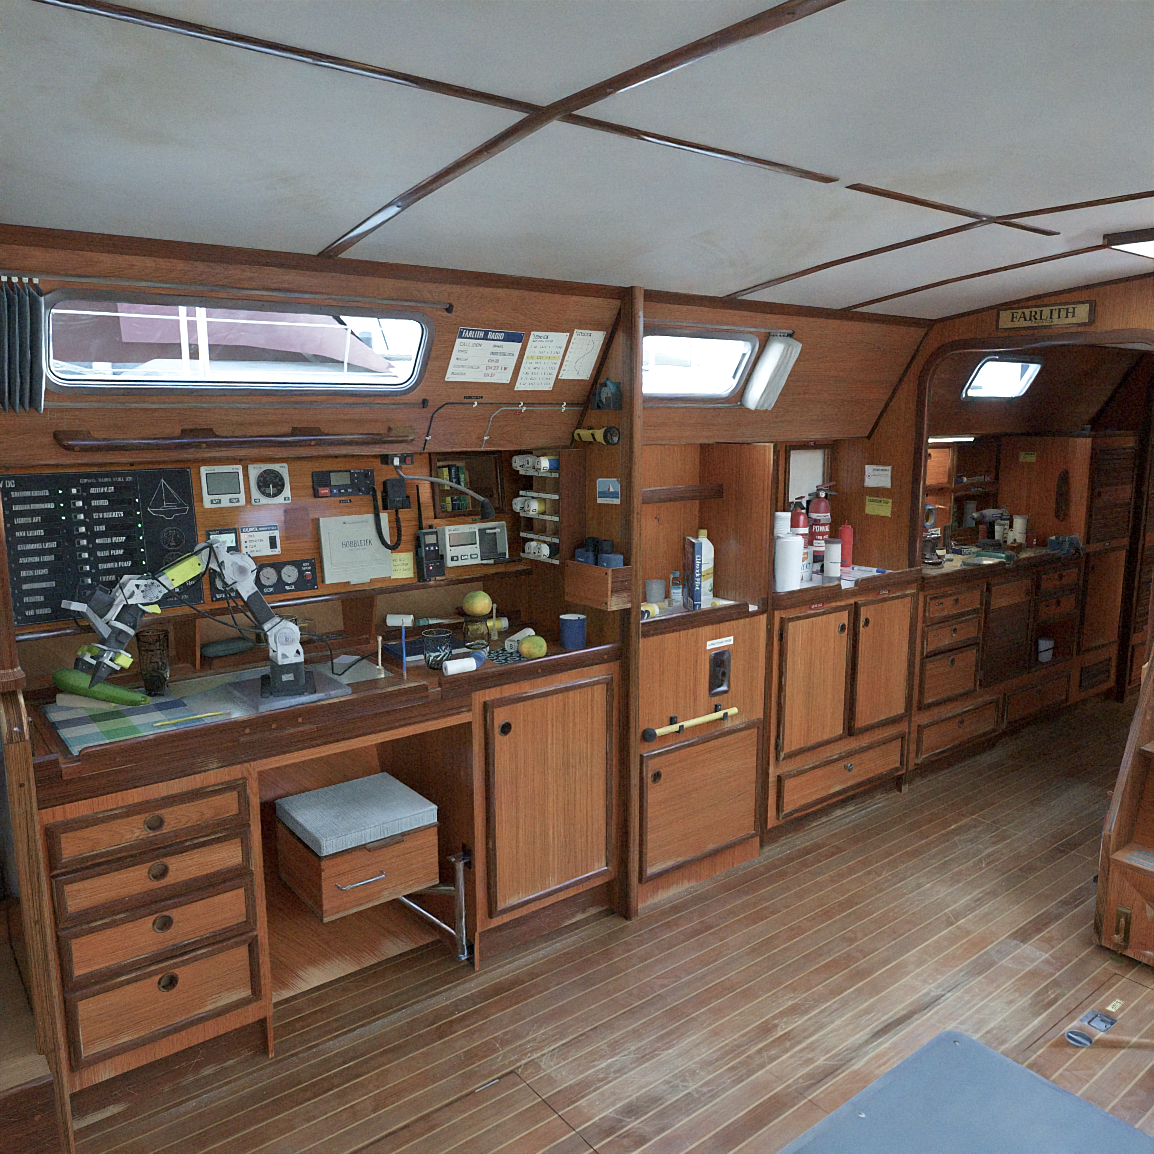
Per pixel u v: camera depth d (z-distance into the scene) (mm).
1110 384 4690
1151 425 4664
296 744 2154
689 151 1558
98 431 1993
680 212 1912
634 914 2833
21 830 1696
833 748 3425
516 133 1417
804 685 3248
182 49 1100
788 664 3177
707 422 3113
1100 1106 2061
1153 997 2446
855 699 3436
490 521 2959
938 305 3189
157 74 1159
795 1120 2027
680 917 2848
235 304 1974
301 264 1997
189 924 2040
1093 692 4768
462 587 3254
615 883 2874
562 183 1681
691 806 2968
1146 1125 2004
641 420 2592
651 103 1319
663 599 3250
